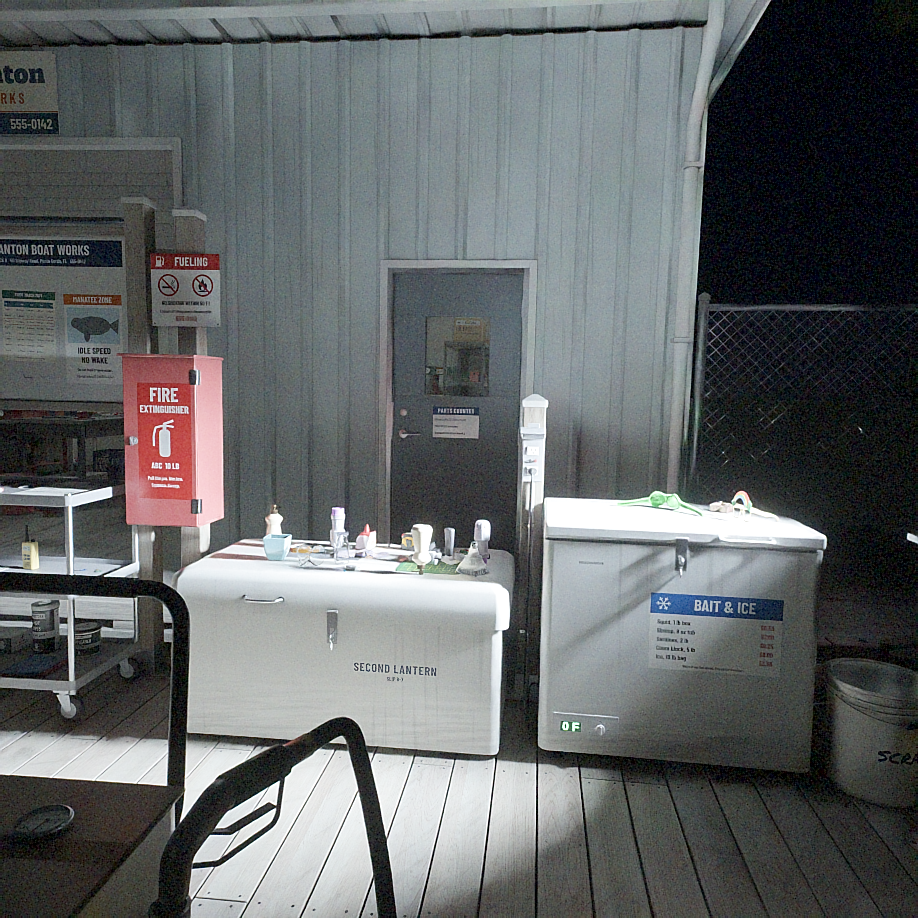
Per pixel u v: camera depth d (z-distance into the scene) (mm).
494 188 4353
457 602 2397
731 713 2364
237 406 4668
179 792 946
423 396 4502
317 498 4673
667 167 4208
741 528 2356
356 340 4542
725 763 2382
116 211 4773
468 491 4526
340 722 1048
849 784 2327
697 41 4146
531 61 4260
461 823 2117
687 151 4108
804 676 2325
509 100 4287
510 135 4314
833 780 2387
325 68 4405
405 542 2909
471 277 4396
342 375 4548
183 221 2931
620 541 2373
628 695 2399
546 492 4492
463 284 4406
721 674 2356
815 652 2324
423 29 4375
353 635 2472
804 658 2319
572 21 4204
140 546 3090
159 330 10619
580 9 4074
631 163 4229
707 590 2335
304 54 4386
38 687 2678
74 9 4018
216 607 2497
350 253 4494
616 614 2377
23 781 970
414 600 2414
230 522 4740
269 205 4503
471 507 4533
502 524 4520
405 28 4321
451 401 4484
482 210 4374
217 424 2947
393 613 2423
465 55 4276
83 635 2925
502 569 2632
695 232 4212
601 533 2354
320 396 4605
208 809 862
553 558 2385
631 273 4306
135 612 3064
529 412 2840
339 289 4514
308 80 4411
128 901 831
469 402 4471
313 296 4548
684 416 4318
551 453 4465
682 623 2354
